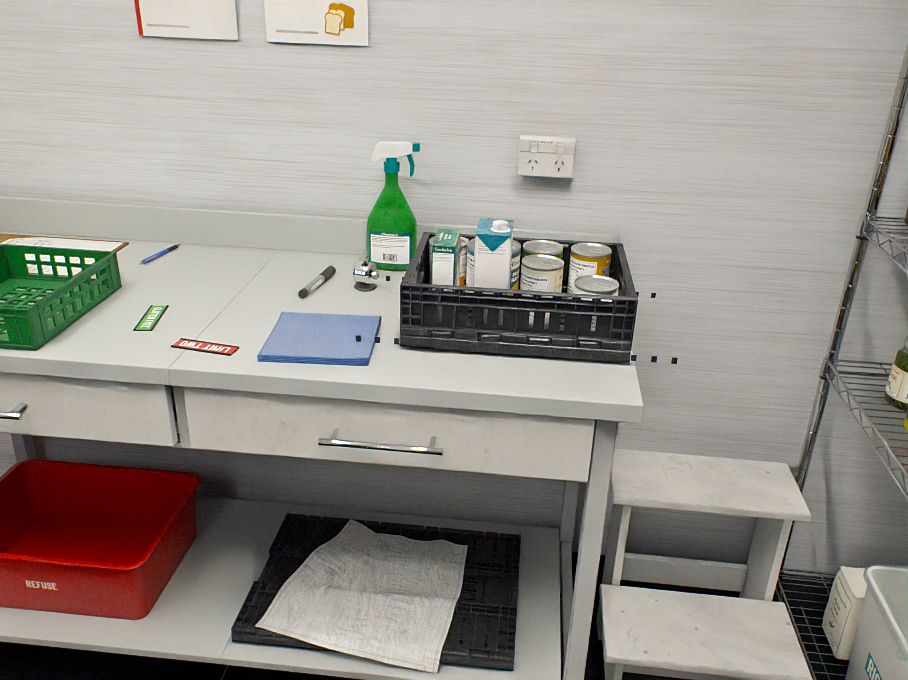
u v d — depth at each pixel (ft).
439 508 6.937
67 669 6.114
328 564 6.016
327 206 5.879
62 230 6.066
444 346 4.448
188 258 5.725
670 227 5.668
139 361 4.283
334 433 4.259
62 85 5.713
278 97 5.580
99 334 4.566
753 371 6.069
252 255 5.822
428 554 6.113
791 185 5.456
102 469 6.342
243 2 5.339
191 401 4.343
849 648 5.665
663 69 5.231
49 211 6.011
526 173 5.484
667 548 6.853
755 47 5.118
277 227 5.866
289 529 6.379
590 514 4.445
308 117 5.616
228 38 5.428
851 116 5.231
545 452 4.236
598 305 4.253
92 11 5.473
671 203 5.595
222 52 5.492
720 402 6.209
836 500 6.469
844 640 5.642
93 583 5.471
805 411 6.163
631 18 5.123
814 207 5.502
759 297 5.816
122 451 7.046
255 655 5.365
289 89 5.548
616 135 5.440
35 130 5.877
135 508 6.449
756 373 6.073
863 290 5.712
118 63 5.603
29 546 6.264
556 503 6.781
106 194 6.030
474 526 6.636
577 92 5.349
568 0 5.118
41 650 6.272
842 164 5.363
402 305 4.380
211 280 5.359
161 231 5.980
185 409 4.441
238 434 4.402
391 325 4.792
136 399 4.376
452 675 5.260
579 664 4.927
